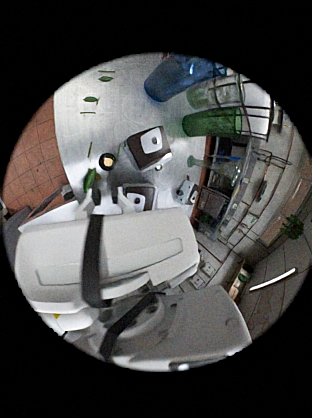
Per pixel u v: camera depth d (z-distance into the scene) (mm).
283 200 790
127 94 100
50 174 437
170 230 90
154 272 62
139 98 121
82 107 71
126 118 146
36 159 261
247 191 1526
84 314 94
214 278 1693
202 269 1895
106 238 61
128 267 59
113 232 66
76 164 143
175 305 53
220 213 1871
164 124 205
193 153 340
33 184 327
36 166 289
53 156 383
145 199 266
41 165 327
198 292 57
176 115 200
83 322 75
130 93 101
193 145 314
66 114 59
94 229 57
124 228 72
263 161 888
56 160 423
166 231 87
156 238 79
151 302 65
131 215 81
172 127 224
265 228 1277
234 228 2113
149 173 283
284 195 748
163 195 376
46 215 182
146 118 170
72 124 84
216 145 1352
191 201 434
